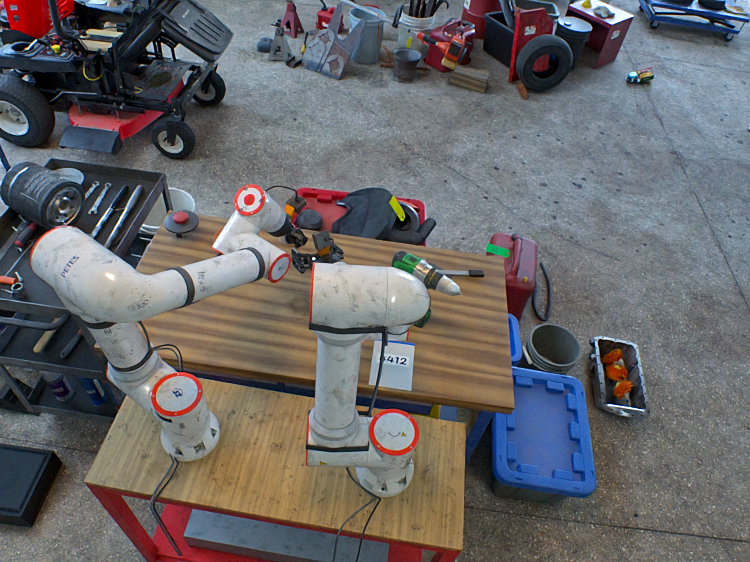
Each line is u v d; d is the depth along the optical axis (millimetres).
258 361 1538
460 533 1316
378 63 4619
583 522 2164
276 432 1446
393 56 4735
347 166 3597
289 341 1594
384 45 4864
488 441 2367
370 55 4543
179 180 3339
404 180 3555
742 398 2646
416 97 4293
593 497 2238
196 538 1758
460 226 3303
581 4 4913
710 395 2640
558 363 2644
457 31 4518
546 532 2125
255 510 1306
